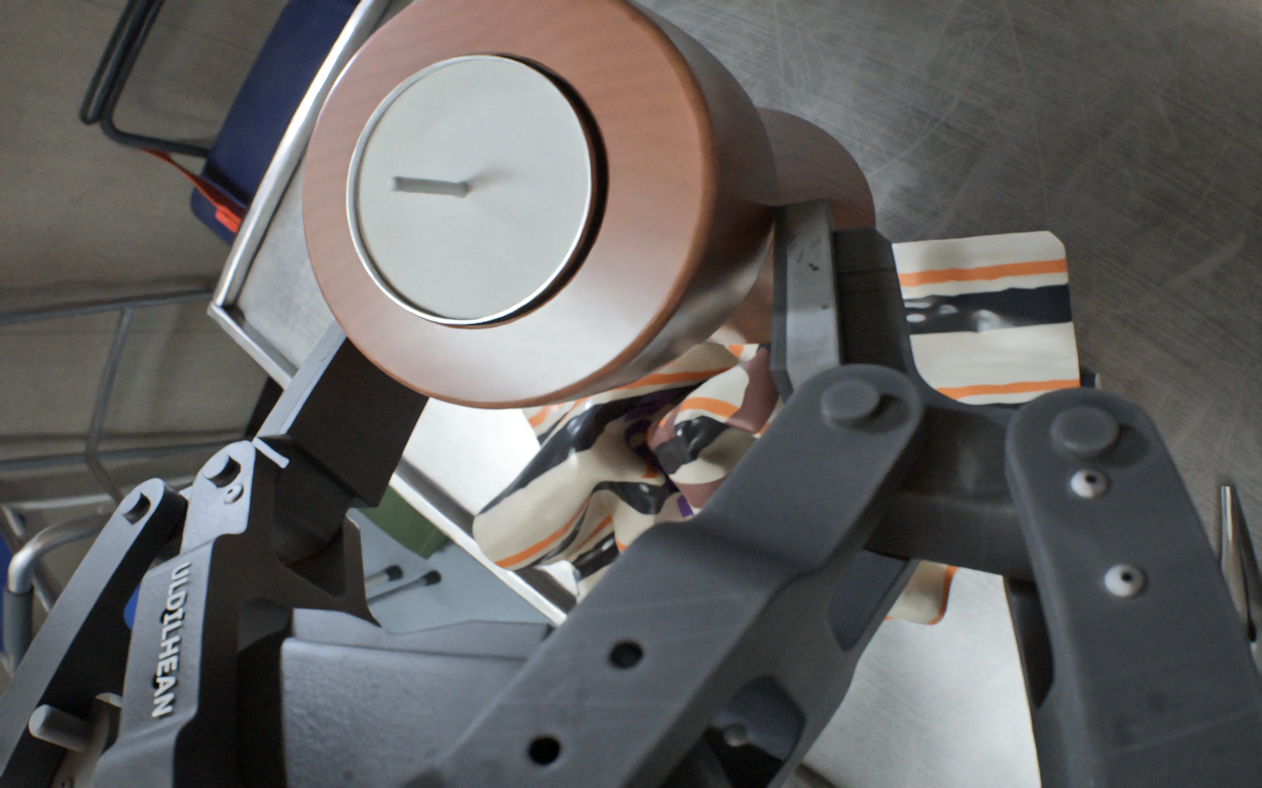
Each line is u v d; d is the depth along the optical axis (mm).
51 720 68
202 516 85
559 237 81
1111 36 207
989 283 235
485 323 94
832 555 51
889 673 271
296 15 798
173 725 53
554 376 86
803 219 85
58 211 865
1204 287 207
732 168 75
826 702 64
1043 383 220
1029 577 60
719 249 78
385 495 1315
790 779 282
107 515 647
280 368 392
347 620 66
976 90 233
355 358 108
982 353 239
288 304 400
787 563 50
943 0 232
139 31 699
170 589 68
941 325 246
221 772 52
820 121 261
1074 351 219
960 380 239
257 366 1450
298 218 390
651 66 71
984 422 59
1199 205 204
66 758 71
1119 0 203
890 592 66
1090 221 223
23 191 797
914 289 247
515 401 90
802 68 260
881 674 273
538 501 256
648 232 76
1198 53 194
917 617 243
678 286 77
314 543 99
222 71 921
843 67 253
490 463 345
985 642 253
